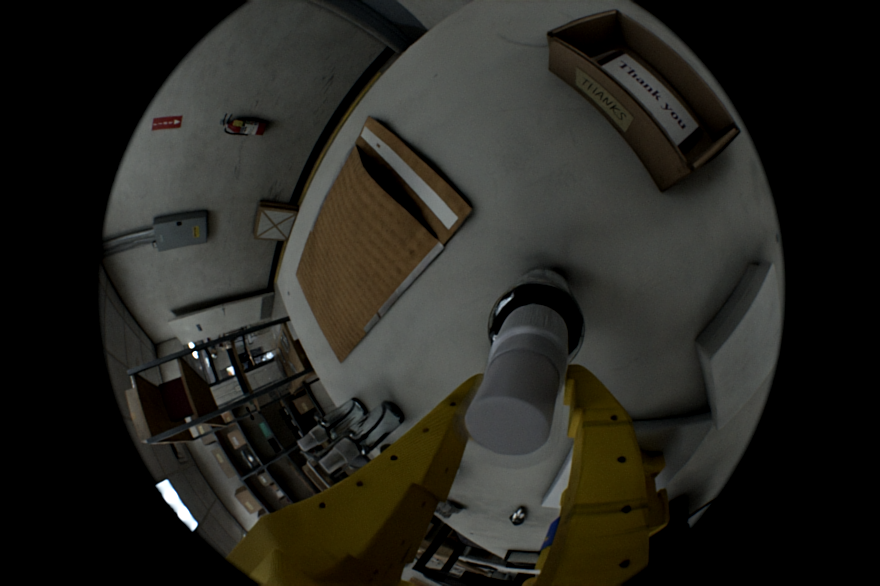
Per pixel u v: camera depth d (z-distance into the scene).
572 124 0.092
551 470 0.142
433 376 0.187
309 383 1.998
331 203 0.205
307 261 0.259
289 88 0.815
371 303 0.201
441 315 0.170
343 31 0.598
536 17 0.061
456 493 0.221
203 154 0.652
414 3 0.221
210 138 0.612
